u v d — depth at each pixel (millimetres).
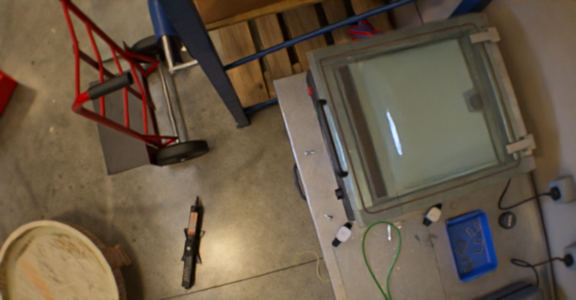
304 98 1470
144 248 2290
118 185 2323
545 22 1088
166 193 2318
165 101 2365
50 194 2318
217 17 1143
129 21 2360
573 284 1230
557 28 1041
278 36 2250
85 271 2077
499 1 1292
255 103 2217
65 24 2414
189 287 2210
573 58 1011
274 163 2332
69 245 2090
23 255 2083
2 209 2309
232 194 2317
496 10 1330
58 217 2306
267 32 2252
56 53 2397
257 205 2312
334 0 2269
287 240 2294
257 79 2228
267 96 2220
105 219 2305
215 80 1413
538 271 1410
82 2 2427
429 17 1885
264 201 2314
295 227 2300
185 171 2329
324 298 2264
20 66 2392
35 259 2082
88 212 2309
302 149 1454
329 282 2272
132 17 2361
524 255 1416
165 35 1266
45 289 2066
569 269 1169
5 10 2431
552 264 1361
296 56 2367
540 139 1292
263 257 2286
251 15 1147
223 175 2327
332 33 2252
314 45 2246
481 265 1410
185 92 2370
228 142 2343
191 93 2369
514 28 1260
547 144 1257
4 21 2423
